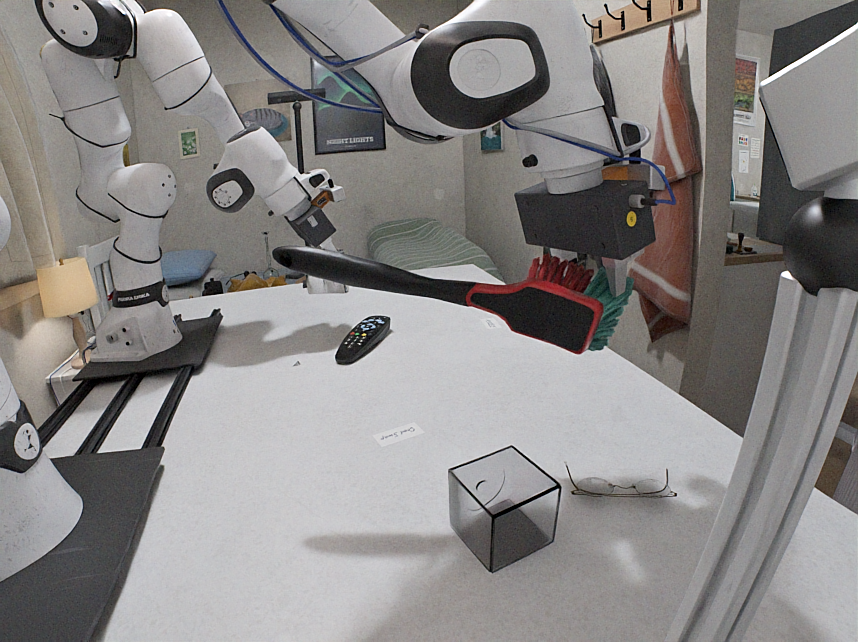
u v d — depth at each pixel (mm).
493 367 812
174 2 2132
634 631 314
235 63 2365
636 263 1273
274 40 2381
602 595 355
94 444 562
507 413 666
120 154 775
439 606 360
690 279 1176
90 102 638
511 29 310
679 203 1121
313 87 2532
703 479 483
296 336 994
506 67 316
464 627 338
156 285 848
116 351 841
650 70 1190
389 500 499
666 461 526
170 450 584
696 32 983
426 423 651
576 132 361
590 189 395
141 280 819
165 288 880
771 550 121
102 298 1766
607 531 430
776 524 112
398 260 2198
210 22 2231
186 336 947
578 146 363
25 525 347
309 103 2577
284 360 874
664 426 599
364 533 450
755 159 3601
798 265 95
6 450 335
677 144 1077
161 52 621
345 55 397
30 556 347
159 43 613
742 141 3495
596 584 368
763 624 300
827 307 90
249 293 1353
